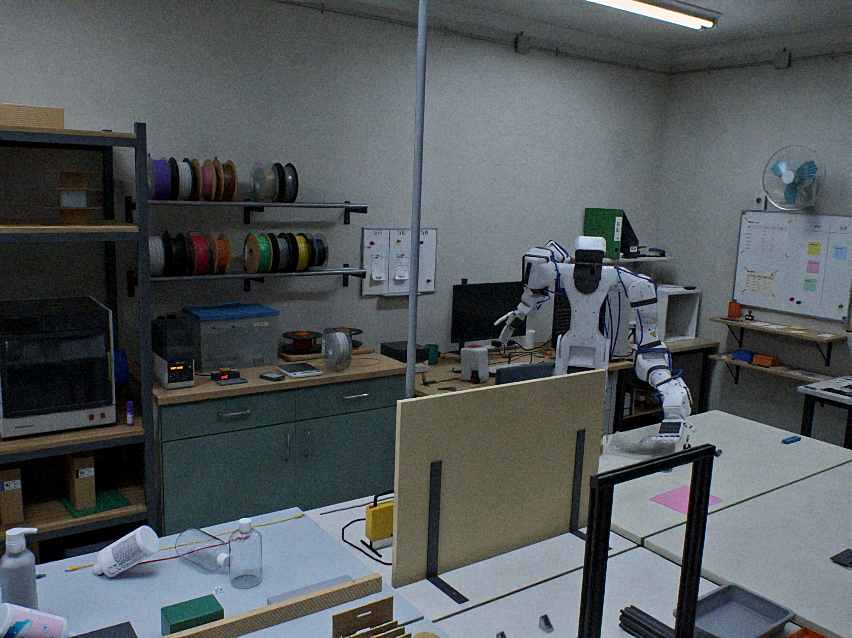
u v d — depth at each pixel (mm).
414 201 1638
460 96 4188
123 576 1717
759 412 4778
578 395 2008
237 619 1499
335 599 1629
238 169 3526
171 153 3337
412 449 1712
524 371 3770
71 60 3045
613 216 4679
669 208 5246
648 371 2943
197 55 3332
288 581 1728
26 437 2718
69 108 3070
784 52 4438
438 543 1805
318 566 1802
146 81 3226
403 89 3970
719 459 2651
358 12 3748
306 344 3650
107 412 2854
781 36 4413
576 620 1647
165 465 2950
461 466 1807
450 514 1812
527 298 3671
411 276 1667
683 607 1477
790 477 2498
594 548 1275
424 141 4099
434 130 4125
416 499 1743
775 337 4654
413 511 1744
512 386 1862
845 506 2269
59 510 2847
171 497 2985
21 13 2915
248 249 3514
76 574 1716
